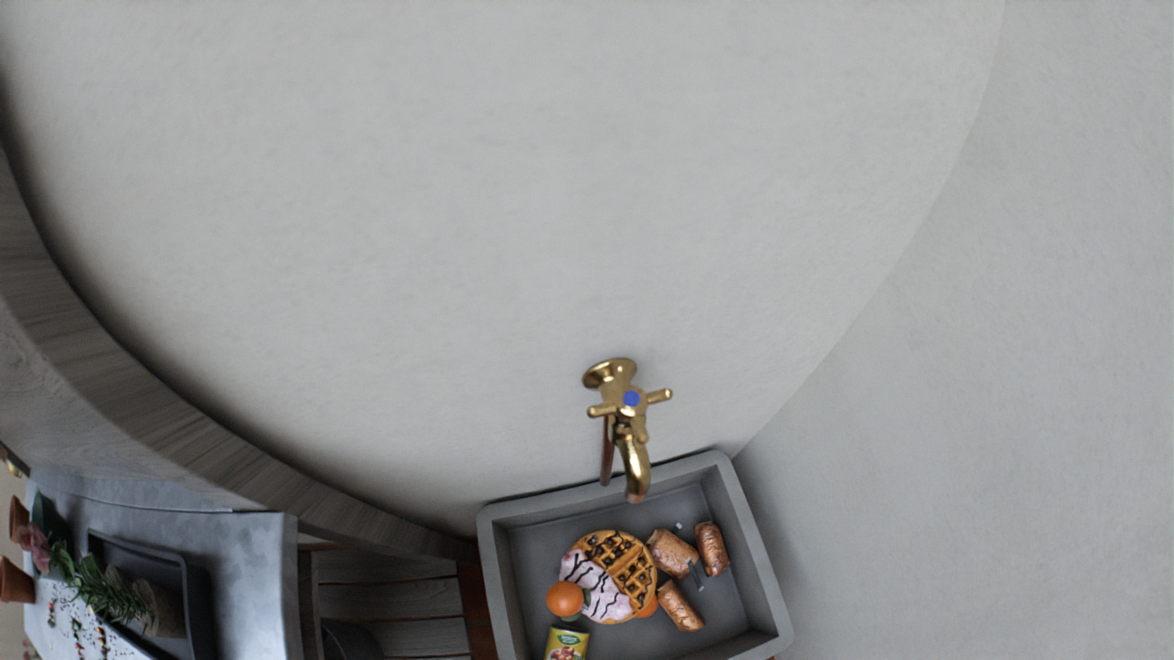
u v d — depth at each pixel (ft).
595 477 2.261
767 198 0.780
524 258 0.773
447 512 2.287
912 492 1.137
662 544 2.185
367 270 0.692
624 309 0.984
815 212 0.847
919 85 0.566
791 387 1.868
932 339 1.023
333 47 0.376
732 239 0.864
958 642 0.675
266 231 0.553
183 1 0.203
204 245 0.519
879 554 1.306
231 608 0.714
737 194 0.756
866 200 0.846
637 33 0.465
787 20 0.462
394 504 1.954
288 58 0.361
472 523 2.706
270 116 0.412
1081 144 0.270
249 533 0.892
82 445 0.622
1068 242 0.424
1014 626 0.406
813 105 0.602
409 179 0.572
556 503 2.135
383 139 0.506
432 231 0.665
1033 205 0.528
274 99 0.396
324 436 1.168
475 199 0.637
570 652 1.759
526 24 0.428
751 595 1.889
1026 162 0.509
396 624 2.264
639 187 0.695
